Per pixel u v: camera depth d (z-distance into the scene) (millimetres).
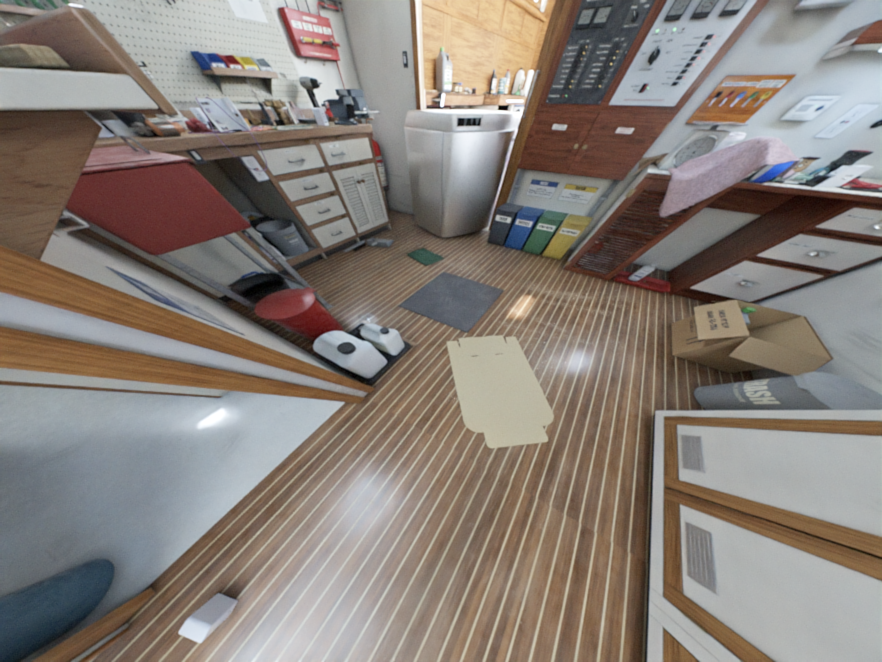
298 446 805
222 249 1147
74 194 468
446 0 1700
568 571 599
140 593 563
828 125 897
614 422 880
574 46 973
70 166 160
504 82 2359
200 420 865
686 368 1064
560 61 1026
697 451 648
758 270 1120
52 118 146
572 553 623
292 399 930
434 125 1271
